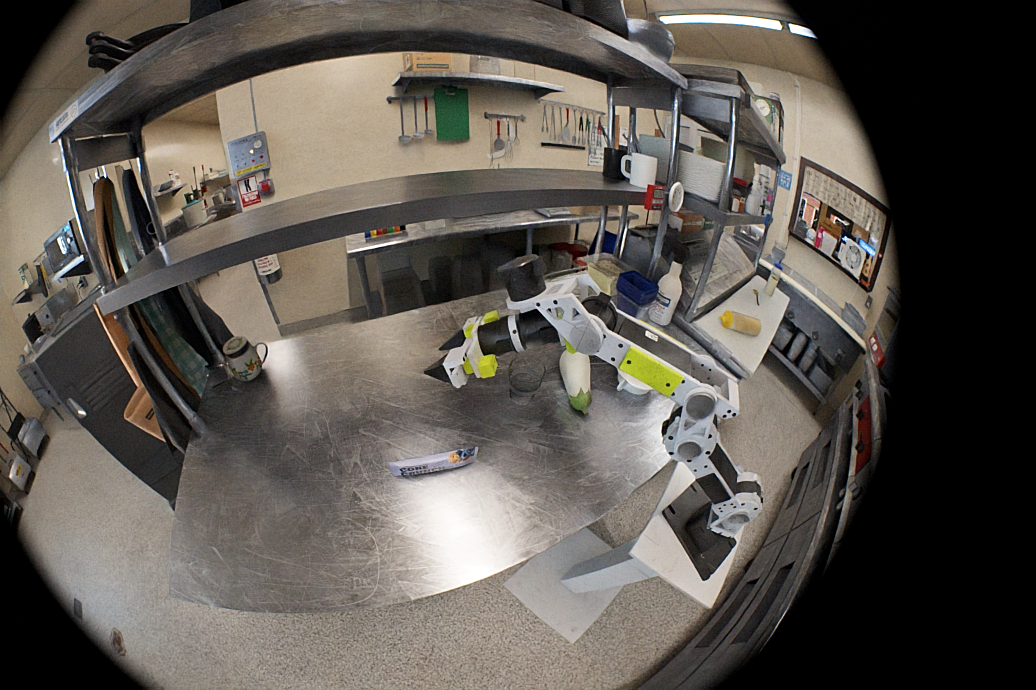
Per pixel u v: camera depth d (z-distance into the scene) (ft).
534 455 1.602
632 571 1.325
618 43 1.074
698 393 0.740
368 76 4.924
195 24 0.515
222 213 15.053
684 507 1.084
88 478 2.701
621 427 1.638
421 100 5.579
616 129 6.958
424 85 5.380
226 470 1.511
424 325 2.828
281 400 2.097
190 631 1.236
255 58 1.253
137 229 1.450
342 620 2.197
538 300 1.162
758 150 2.207
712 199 1.782
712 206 1.754
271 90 4.394
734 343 1.869
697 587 0.595
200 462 1.524
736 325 2.022
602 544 2.768
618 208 6.535
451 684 1.372
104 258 1.058
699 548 0.787
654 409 1.687
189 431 1.735
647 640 1.179
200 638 1.215
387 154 6.105
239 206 5.546
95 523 1.892
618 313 1.104
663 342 0.952
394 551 1.168
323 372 2.361
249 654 1.334
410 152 6.233
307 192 5.993
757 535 1.477
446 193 1.494
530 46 1.668
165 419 1.539
